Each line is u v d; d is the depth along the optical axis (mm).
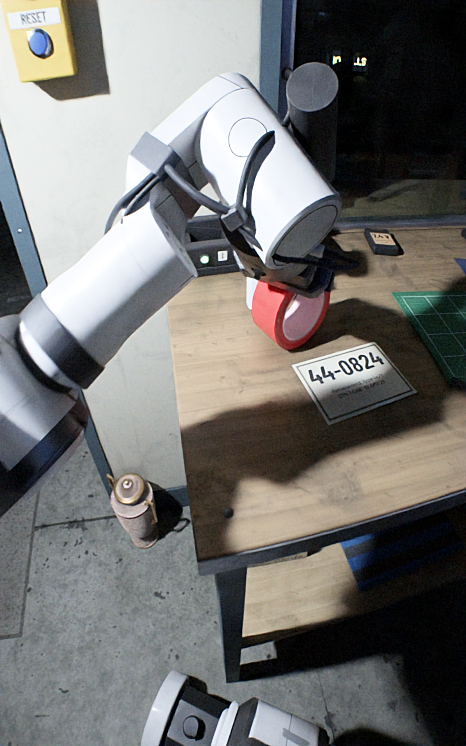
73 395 306
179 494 1344
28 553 1266
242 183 221
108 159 640
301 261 250
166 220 288
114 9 500
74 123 590
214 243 660
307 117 220
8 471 245
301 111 217
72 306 253
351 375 510
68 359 257
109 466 1183
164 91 589
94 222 707
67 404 292
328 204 221
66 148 612
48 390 278
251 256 310
